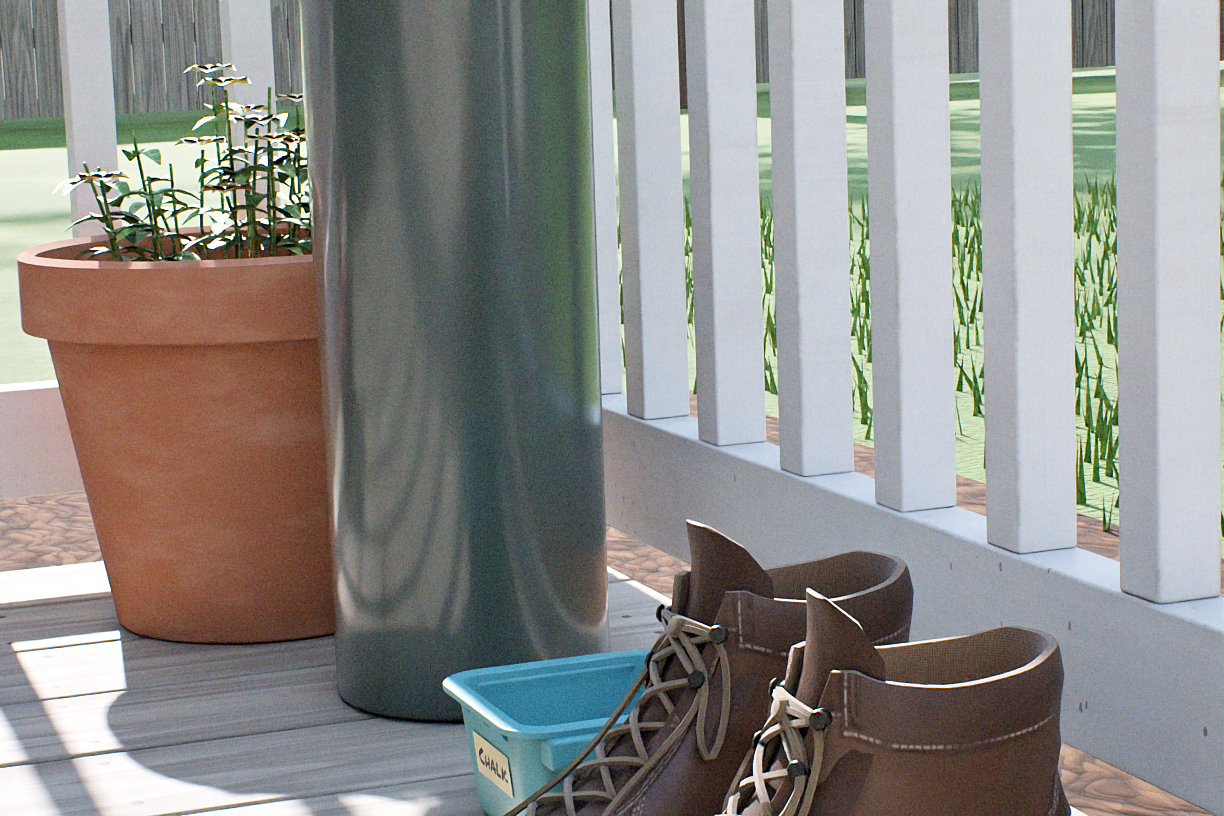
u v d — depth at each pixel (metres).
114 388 1.795
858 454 2.517
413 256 1.563
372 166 1.563
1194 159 1.158
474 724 1.393
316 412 1.792
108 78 2.028
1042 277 1.283
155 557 1.827
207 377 1.769
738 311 1.641
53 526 2.301
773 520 1.571
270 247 1.848
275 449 1.790
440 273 1.562
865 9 1.403
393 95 1.551
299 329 1.754
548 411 1.596
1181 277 1.164
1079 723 1.252
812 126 1.505
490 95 1.551
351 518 1.617
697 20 1.619
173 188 1.817
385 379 1.582
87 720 1.647
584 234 1.613
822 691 1.028
